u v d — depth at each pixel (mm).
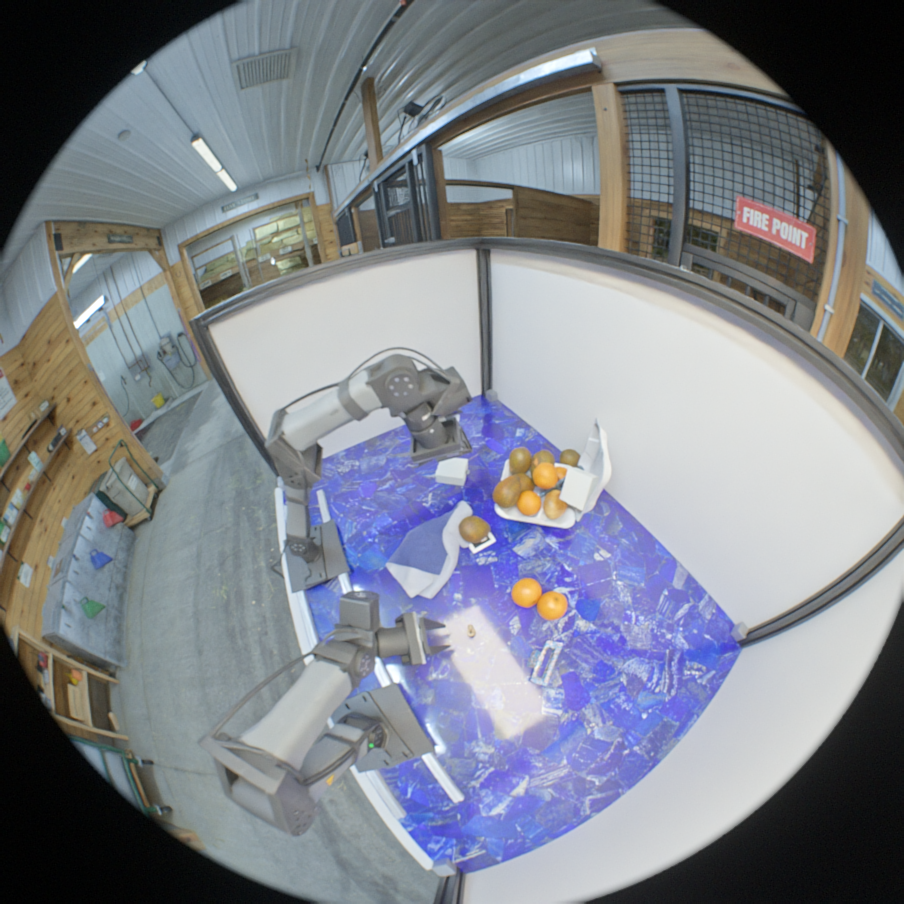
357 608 363
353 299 731
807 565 164
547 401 892
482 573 638
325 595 608
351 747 202
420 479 891
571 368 732
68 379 799
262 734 114
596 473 664
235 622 1186
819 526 150
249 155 1690
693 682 288
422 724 364
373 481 900
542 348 807
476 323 996
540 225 3007
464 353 1054
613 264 429
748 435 313
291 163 2586
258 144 1525
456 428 520
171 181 1112
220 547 1620
